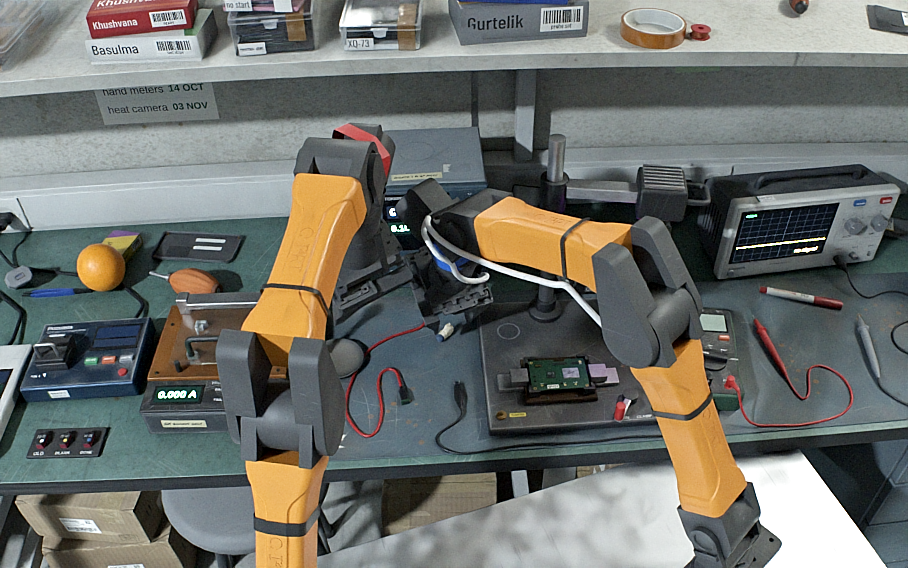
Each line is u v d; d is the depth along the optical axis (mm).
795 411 1110
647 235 783
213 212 1395
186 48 968
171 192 1357
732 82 1368
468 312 1148
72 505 1484
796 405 1118
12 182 1342
